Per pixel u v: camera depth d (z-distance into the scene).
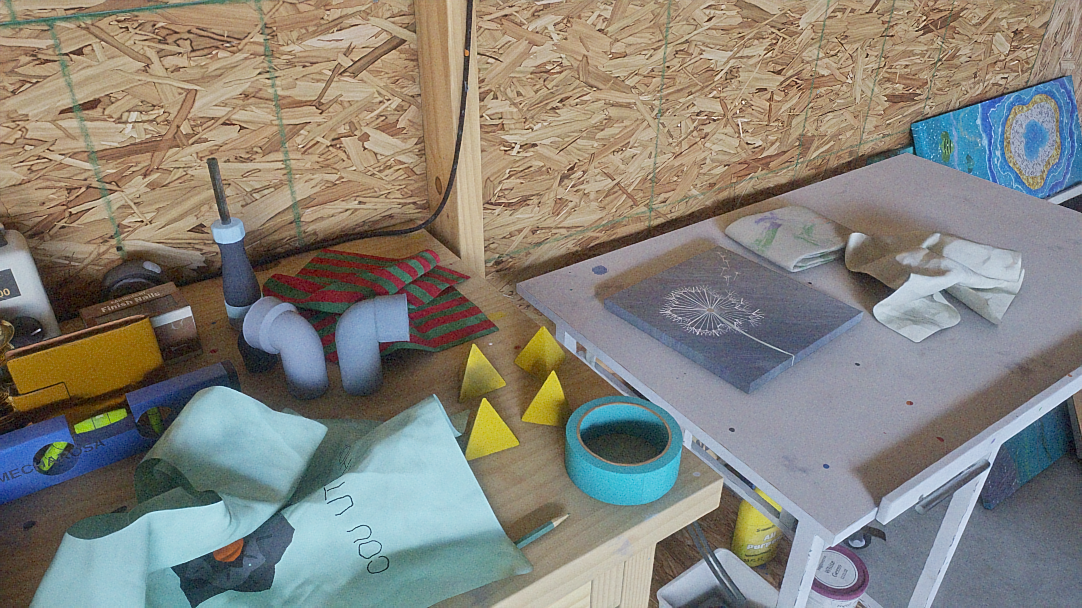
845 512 0.791
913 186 1.481
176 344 0.794
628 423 0.704
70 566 0.481
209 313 0.884
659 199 1.356
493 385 0.765
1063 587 1.639
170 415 0.711
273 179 0.950
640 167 1.294
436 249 1.014
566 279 1.185
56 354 0.672
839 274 1.198
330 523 0.582
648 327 1.053
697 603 1.381
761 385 0.963
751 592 1.329
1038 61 1.893
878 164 1.574
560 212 1.239
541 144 1.156
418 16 0.947
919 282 1.048
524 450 0.694
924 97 1.681
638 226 1.357
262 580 0.573
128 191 0.863
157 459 0.632
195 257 0.940
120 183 0.855
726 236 1.306
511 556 0.580
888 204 1.413
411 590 0.543
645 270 1.208
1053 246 1.277
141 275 0.833
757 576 1.308
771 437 0.885
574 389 0.768
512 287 1.255
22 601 0.561
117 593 0.466
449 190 0.995
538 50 1.079
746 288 1.128
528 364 0.789
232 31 0.849
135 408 0.668
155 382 0.737
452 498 0.600
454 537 0.602
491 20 1.018
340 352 0.734
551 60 1.099
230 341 0.837
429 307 0.892
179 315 0.782
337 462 0.648
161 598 0.543
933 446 0.873
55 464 0.665
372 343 0.734
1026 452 1.883
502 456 0.688
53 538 0.610
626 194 1.304
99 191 0.847
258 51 0.874
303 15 0.883
